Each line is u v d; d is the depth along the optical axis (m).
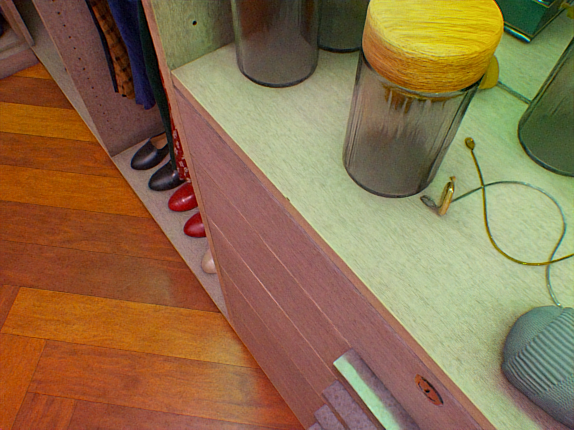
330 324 0.475
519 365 0.288
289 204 0.395
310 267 0.431
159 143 1.488
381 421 0.423
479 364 0.324
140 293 1.320
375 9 0.285
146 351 1.235
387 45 0.276
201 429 1.139
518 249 0.370
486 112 0.447
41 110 1.676
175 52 0.459
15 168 1.541
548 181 0.405
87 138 1.611
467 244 0.372
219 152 0.475
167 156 1.471
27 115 1.663
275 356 0.875
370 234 0.376
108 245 1.397
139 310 1.294
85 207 1.466
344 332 0.451
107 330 1.263
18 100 1.700
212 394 1.181
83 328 1.266
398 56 0.275
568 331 0.283
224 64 0.477
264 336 0.857
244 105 0.448
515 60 0.485
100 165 1.552
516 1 0.475
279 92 0.458
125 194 1.493
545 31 0.510
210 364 1.220
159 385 1.191
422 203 0.392
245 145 0.422
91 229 1.425
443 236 0.376
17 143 1.596
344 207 0.389
